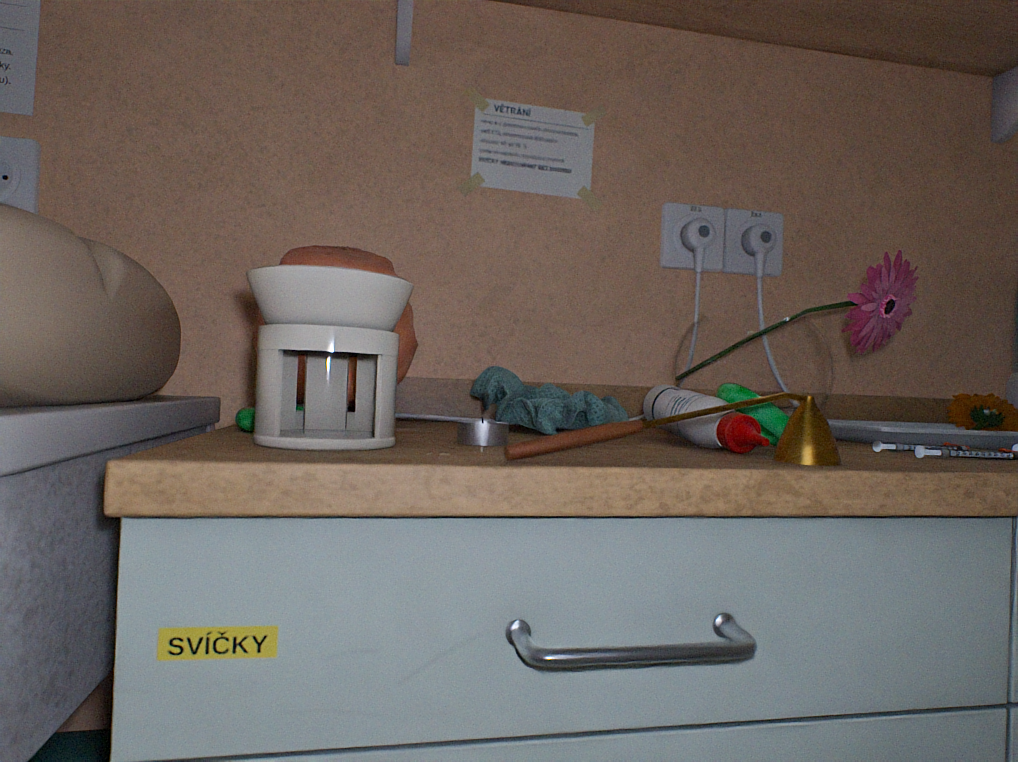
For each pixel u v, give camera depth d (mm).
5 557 315
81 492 394
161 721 335
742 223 827
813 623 407
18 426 311
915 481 399
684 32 823
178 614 337
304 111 734
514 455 363
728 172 834
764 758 401
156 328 544
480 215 772
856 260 869
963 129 902
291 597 348
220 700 341
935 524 425
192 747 338
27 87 680
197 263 712
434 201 762
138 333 509
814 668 407
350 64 744
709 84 829
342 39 742
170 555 336
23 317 359
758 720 406
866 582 415
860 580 414
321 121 738
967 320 903
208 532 340
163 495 317
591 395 632
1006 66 878
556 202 790
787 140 850
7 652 320
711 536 394
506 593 370
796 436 425
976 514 408
